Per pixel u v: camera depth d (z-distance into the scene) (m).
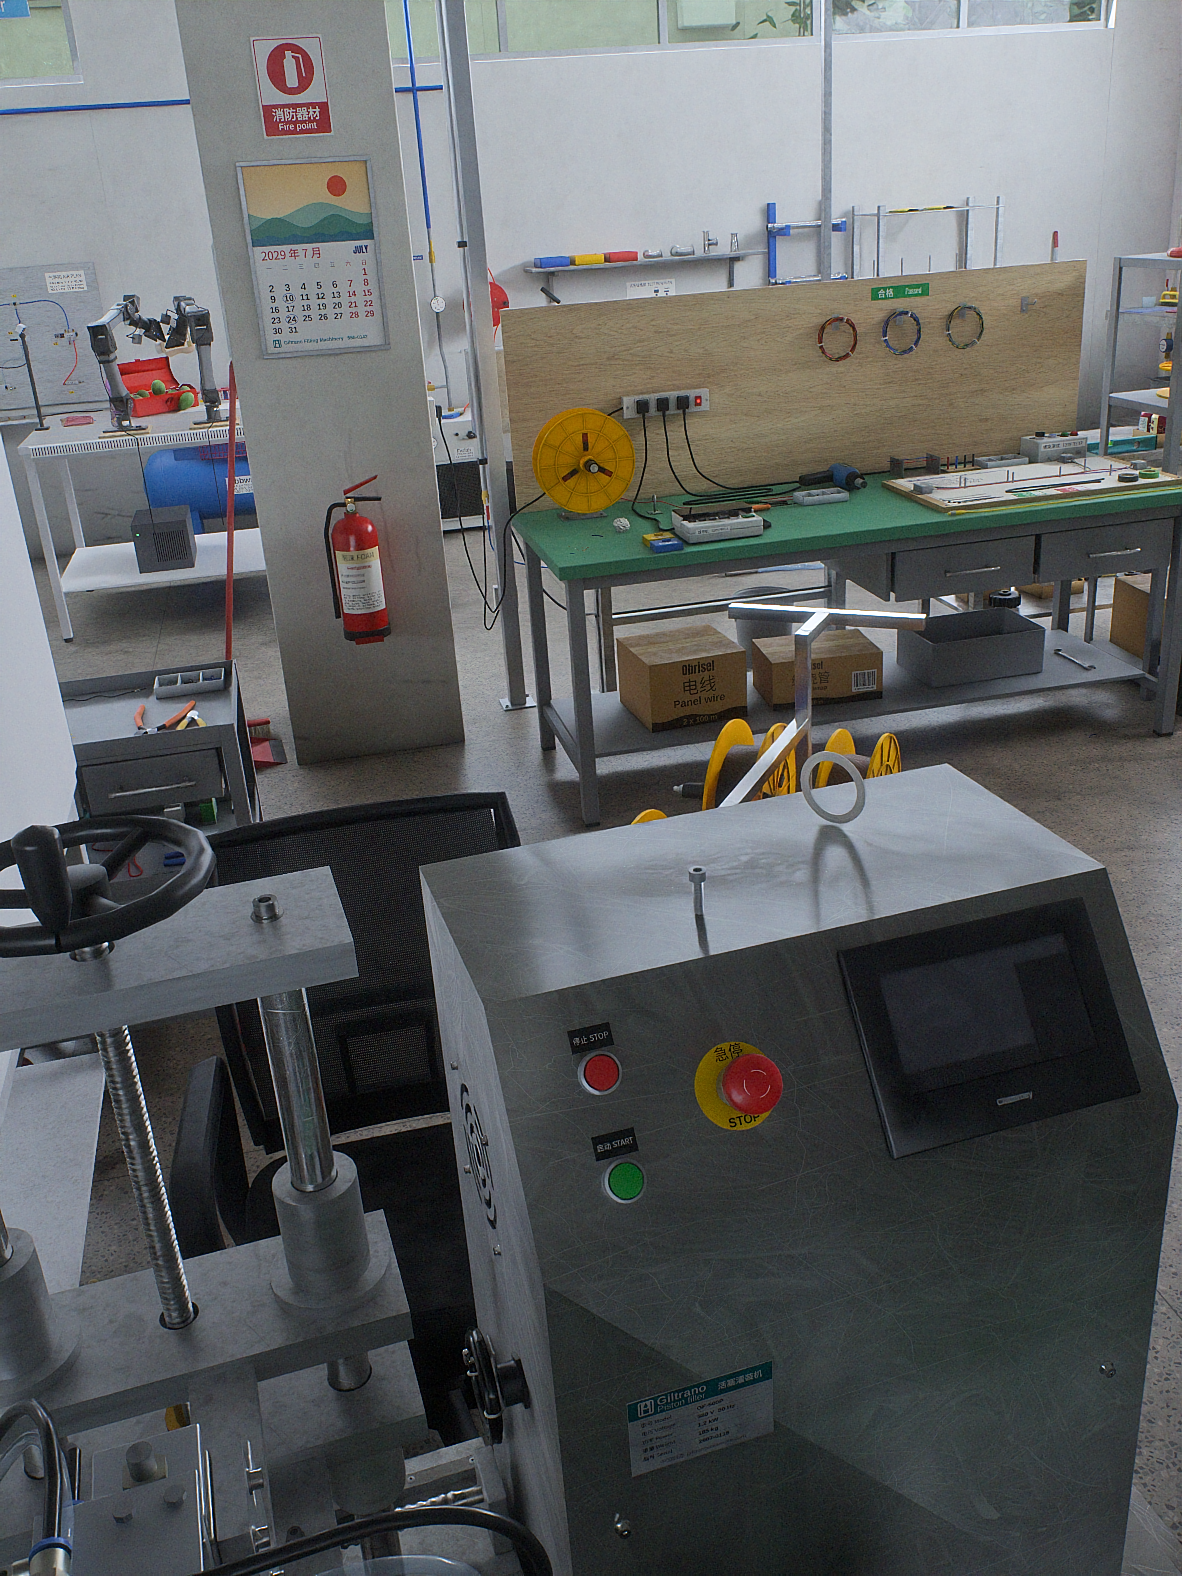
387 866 2.063
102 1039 0.698
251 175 4.004
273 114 3.960
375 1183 2.001
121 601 6.921
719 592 6.349
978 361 4.574
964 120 8.214
